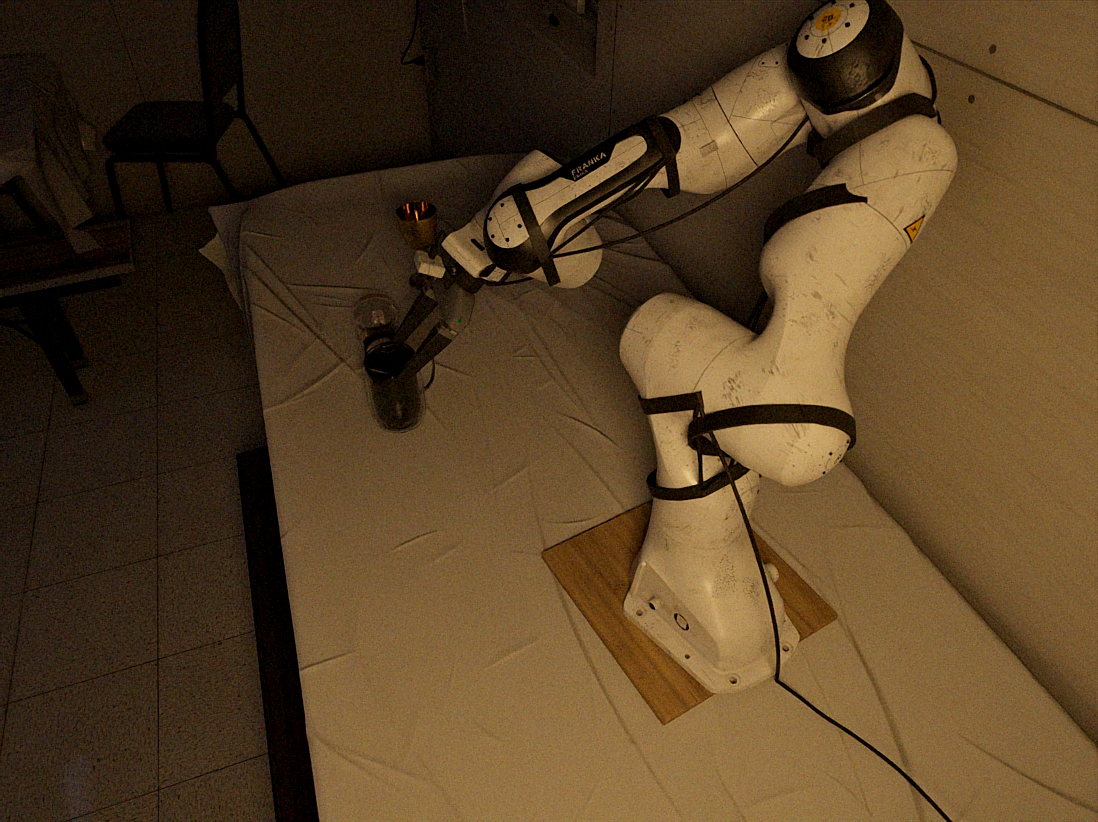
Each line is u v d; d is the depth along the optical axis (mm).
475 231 1018
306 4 2952
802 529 1060
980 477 915
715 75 1236
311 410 1231
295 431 1189
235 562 1924
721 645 853
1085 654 836
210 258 1807
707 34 1230
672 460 794
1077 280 742
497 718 861
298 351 1341
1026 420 835
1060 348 777
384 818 779
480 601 974
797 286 685
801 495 1103
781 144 843
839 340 691
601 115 1684
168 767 1553
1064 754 824
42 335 2176
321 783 796
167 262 2958
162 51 2886
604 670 905
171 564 1920
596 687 888
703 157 846
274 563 1386
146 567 1913
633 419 1223
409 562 1018
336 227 1669
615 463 1152
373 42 3123
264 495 1505
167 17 2823
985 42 774
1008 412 855
